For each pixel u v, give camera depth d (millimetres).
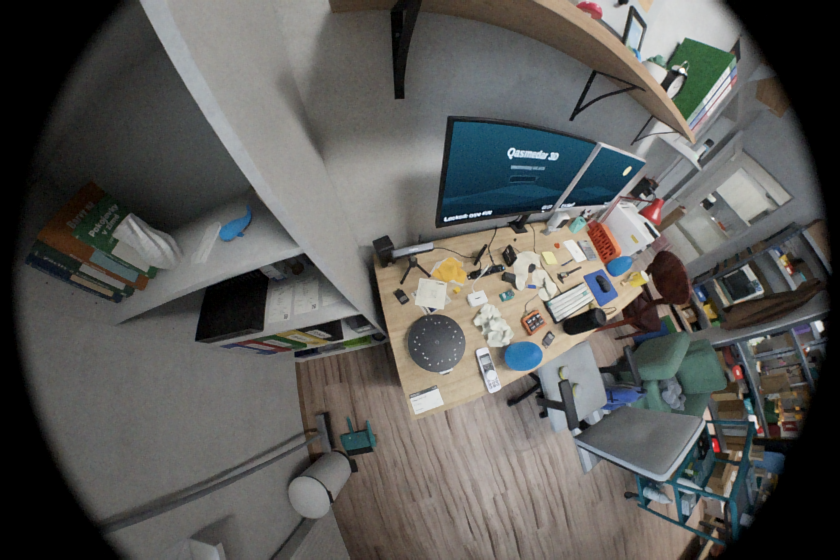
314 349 1052
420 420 1029
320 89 240
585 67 243
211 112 68
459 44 218
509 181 441
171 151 166
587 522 516
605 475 692
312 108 267
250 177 130
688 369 581
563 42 160
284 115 177
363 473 828
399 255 564
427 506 727
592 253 812
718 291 768
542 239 852
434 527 644
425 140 418
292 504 451
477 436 972
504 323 613
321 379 1124
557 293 699
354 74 237
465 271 738
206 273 219
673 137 433
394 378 1164
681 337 698
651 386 702
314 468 641
